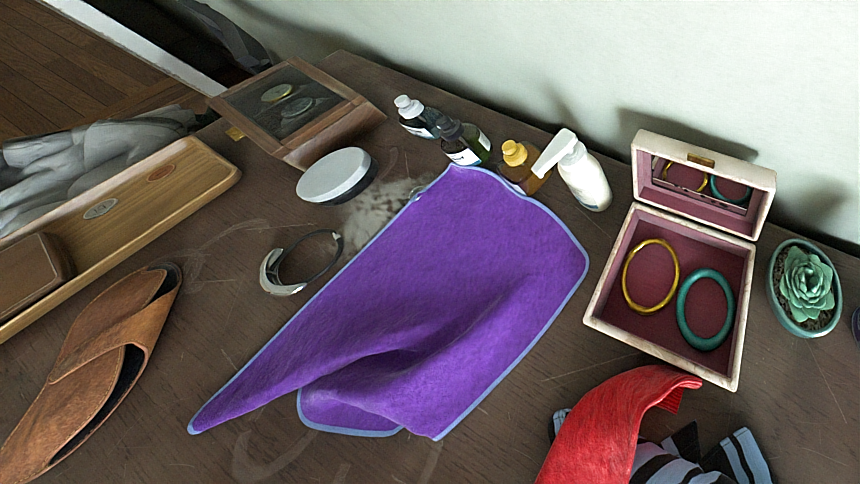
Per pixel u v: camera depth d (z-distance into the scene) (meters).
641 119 0.428
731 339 0.350
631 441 0.270
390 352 0.335
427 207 0.440
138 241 0.388
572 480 0.274
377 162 0.481
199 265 0.385
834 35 0.231
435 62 0.572
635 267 0.395
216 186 0.434
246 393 0.307
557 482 0.274
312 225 0.421
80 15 0.825
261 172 0.469
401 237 0.413
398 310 0.358
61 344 0.332
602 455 0.277
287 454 0.288
